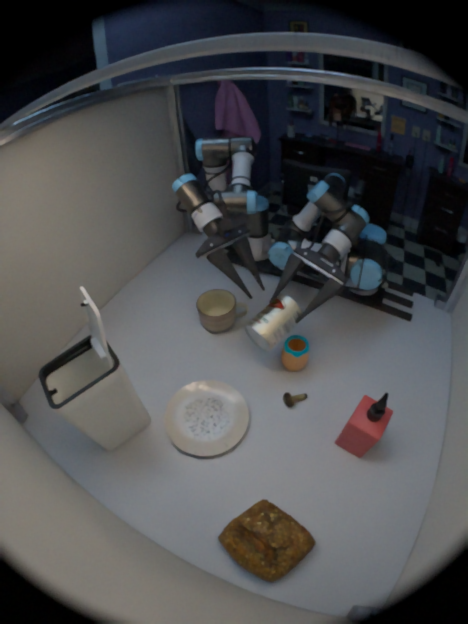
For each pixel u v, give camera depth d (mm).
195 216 661
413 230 2825
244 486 571
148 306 964
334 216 663
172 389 751
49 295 759
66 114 526
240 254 693
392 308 863
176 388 752
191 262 1108
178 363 805
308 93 2394
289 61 2088
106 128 696
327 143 2481
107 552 246
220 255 659
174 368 795
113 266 965
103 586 147
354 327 847
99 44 908
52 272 744
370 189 2525
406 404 657
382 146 2432
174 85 783
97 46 921
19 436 496
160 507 542
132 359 822
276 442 637
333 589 375
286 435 647
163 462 617
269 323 648
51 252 717
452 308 831
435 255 2499
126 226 951
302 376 751
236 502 547
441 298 854
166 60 210
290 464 597
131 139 801
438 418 611
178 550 471
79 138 635
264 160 3115
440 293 2123
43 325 768
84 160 688
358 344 804
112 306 978
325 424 655
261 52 2123
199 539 490
